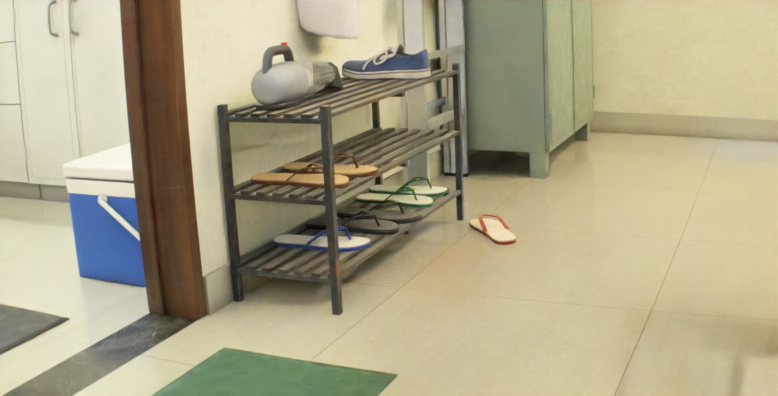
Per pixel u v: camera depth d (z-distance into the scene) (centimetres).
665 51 419.7
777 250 251.2
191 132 214.5
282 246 243.8
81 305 232.5
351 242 240.3
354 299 232.0
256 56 238.4
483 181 350.5
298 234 257.0
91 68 318.5
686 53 415.8
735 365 180.0
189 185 214.5
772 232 268.6
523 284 237.1
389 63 269.2
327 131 210.7
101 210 245.3
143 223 220.5
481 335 205.7
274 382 184.7
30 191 354.2
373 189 296.7
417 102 315.9
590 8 405.9
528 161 382.1
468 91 354.4
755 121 408.6
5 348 202.2
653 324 205.4
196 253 218.6
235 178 233.3
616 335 200.8
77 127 327.6
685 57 416.5
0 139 347.0
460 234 283.7
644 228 280.4
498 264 253.9
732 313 207.9
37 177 342.3
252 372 189.5
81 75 321.2
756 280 228.4
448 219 300.8
